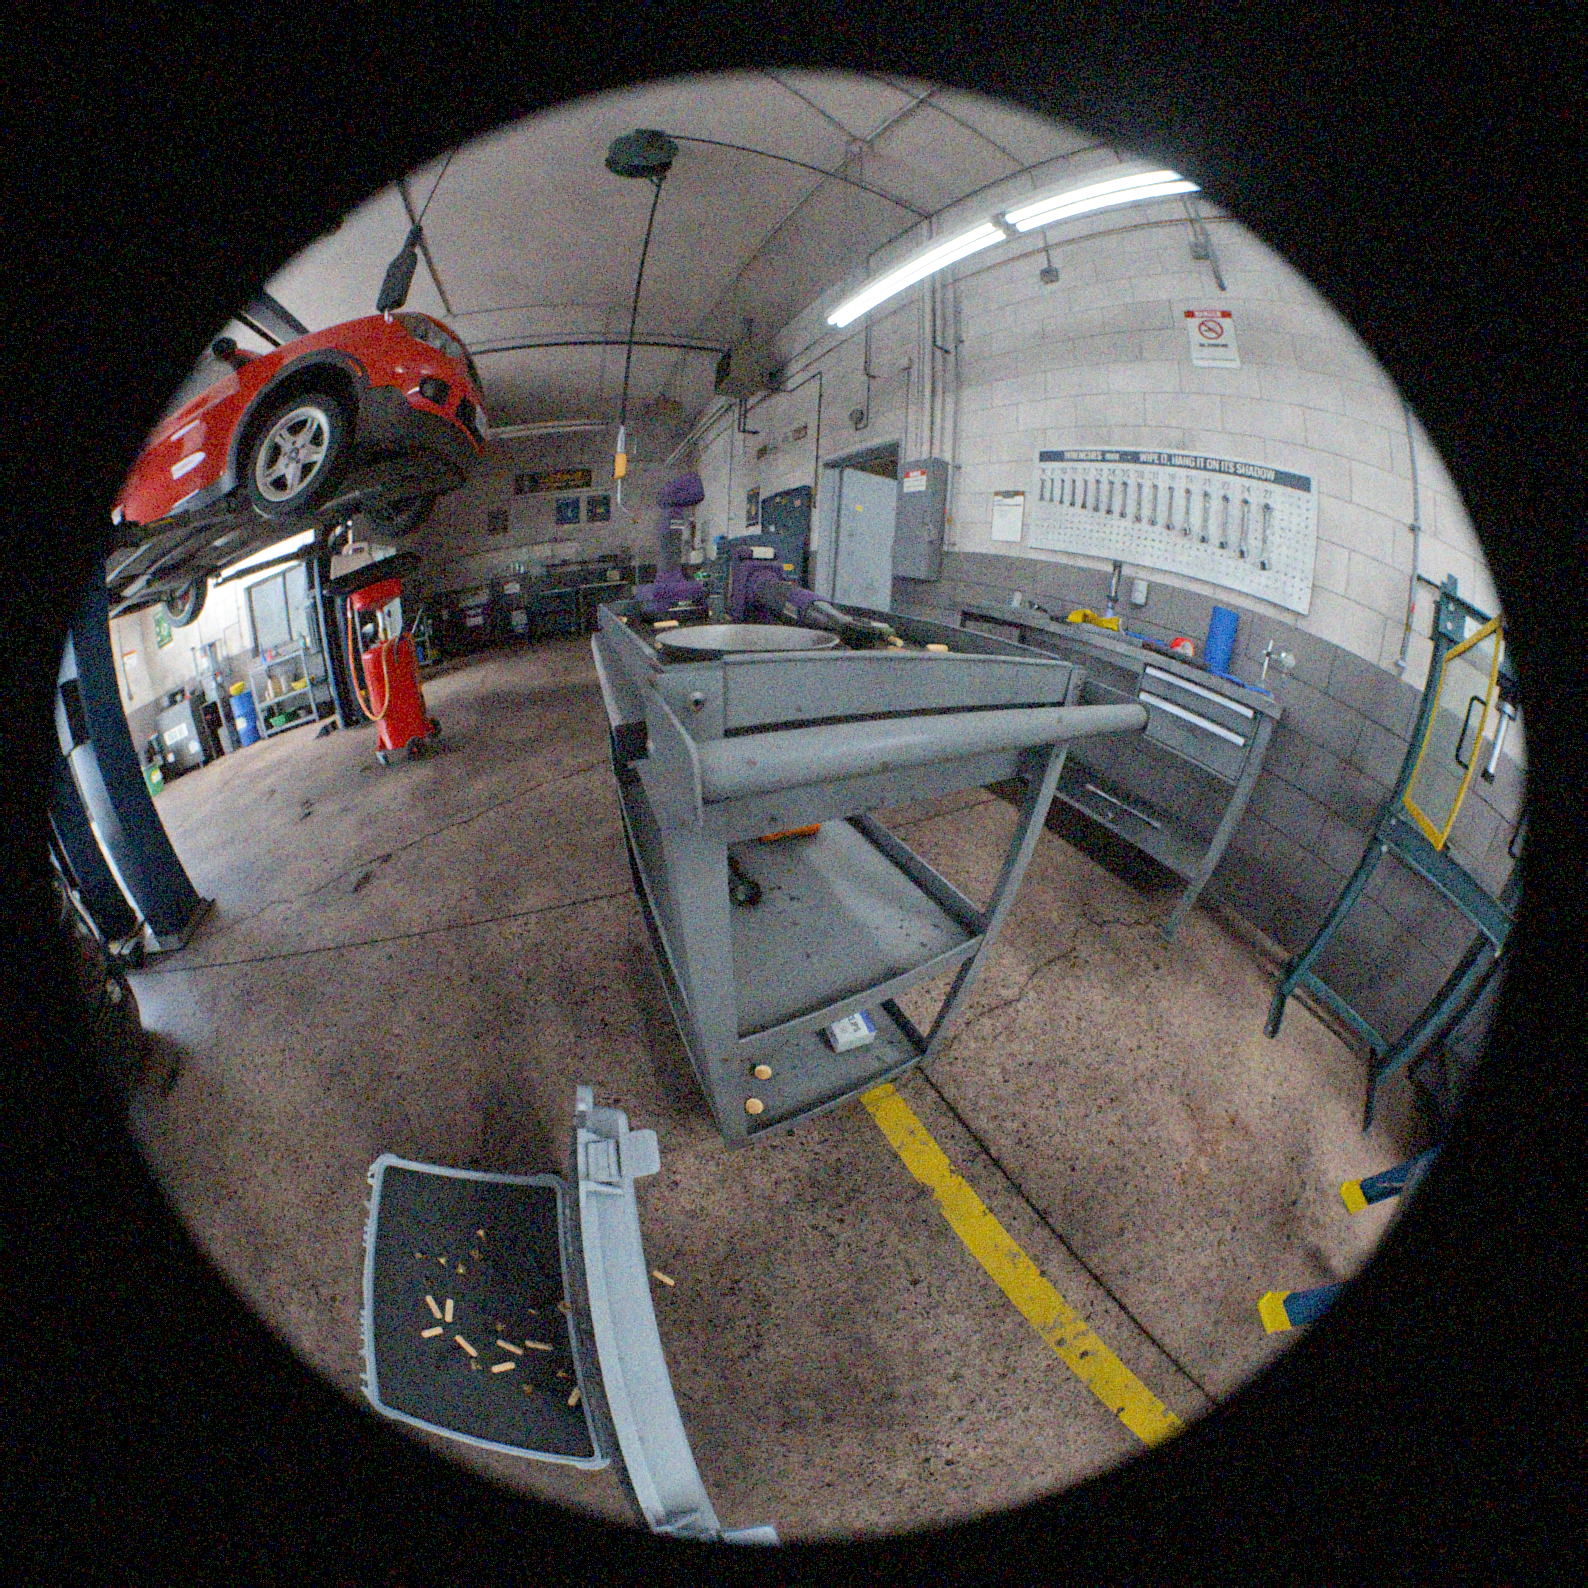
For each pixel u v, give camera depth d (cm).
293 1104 42.0
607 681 39.2
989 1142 67.3
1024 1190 56.1
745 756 16.6
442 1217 33.5
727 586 64.2
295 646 282.8
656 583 67.9
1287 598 78.1
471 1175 41.8
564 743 241.3
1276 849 103.3
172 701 146.2
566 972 103.1
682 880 27.8
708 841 27.3
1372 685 52.9
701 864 27.9
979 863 155.9
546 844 152.8
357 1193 34.6
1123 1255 36.4
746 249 162.8
